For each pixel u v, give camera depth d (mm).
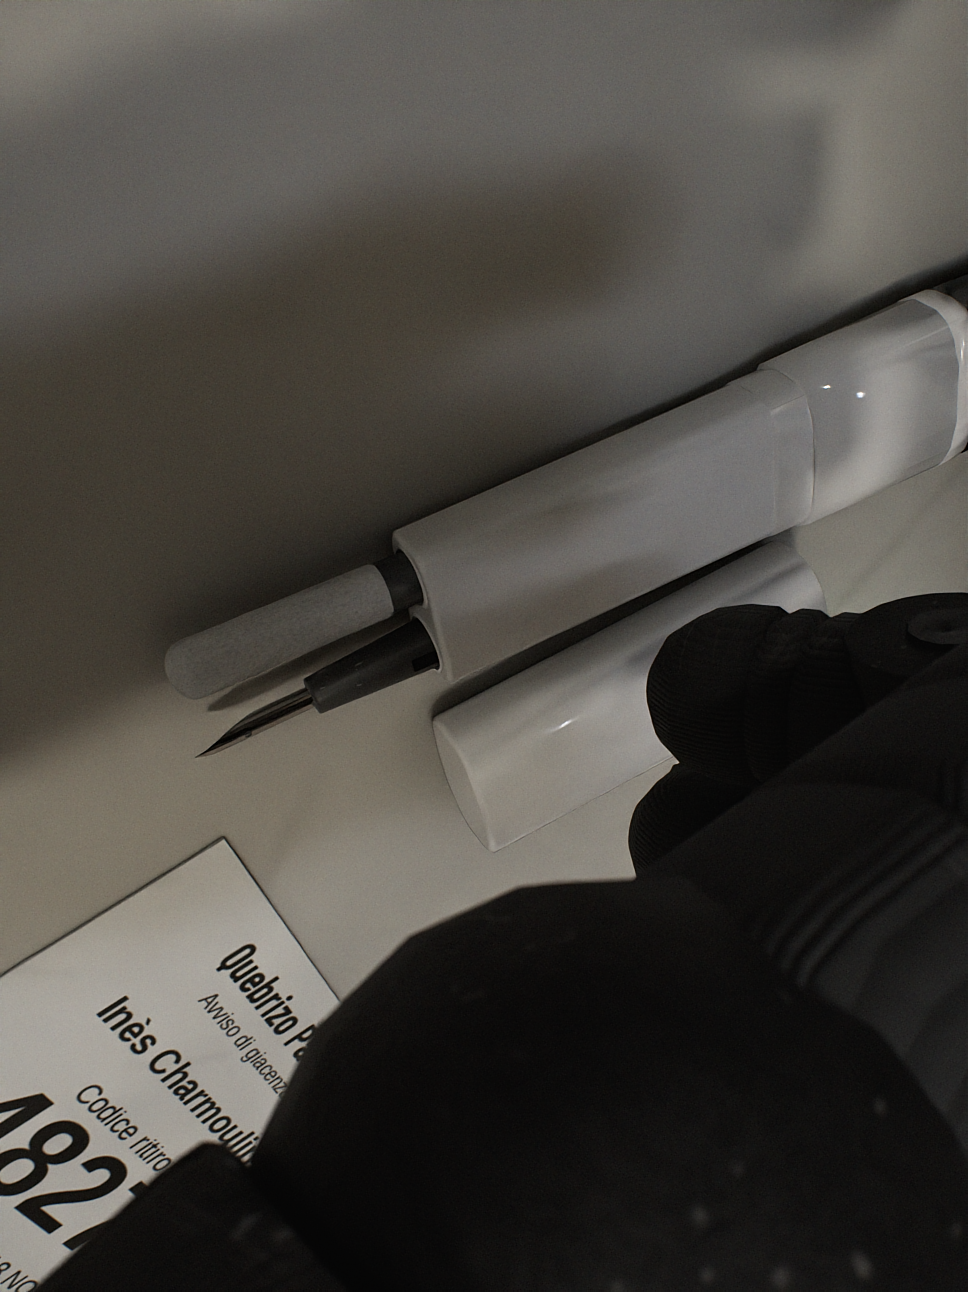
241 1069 189
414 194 131
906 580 206
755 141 147
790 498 163
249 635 140
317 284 131
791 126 149
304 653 144
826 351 160
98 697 144
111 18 109
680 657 96
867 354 159
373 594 144
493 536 145
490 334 144
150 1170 191
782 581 174
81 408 125
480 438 151
